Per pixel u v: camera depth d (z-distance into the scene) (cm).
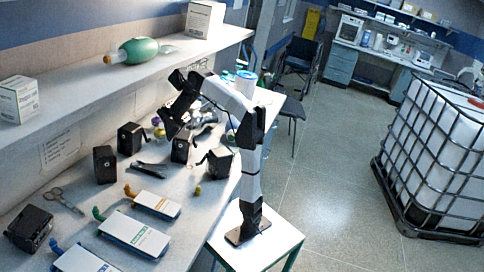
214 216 106.1
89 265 74.9
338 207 271.4
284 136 369.4
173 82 103.8
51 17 80.5
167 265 84.5
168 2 141.5
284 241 111.4
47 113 65.9
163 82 164.7
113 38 112.6
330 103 509.7
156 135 134.1
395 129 310.7
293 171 307.6
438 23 538.2
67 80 83.1
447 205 235.3
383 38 583.0
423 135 255.7
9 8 65.8
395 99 572.2
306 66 470.3
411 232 248.3
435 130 238.8
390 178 307.0
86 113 73.0
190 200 110.4
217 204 111.7
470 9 507.1
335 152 361.8
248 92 174.1
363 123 464.5
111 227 87.9
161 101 169.9
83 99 75.3
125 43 98.5
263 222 116.6
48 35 81.9
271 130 219.0
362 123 463.5
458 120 213.3
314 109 468.8
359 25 540.3
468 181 222.5
